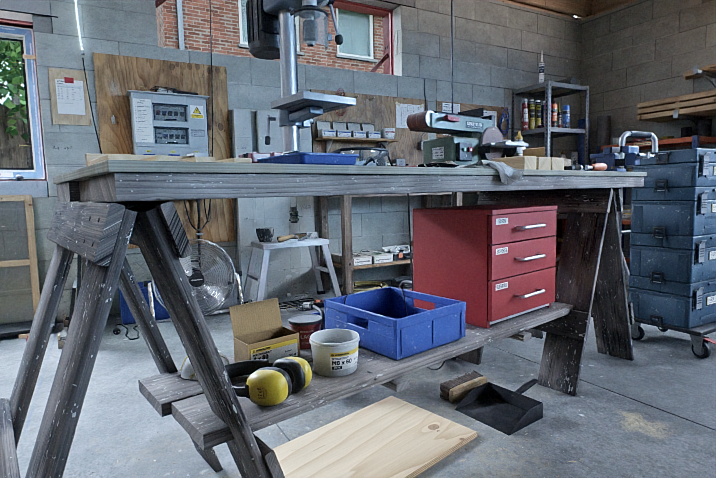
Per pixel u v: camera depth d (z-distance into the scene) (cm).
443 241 168.2
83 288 81.8
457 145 179.0
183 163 76.6
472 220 157.6
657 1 451.3
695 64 426.7
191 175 78.1
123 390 192.3
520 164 147.1
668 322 219.1
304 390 110.9
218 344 248.8
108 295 73.2
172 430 158.4
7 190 281.6
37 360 104.8
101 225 72.5
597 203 185.7
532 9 483.3
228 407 87.9
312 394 108.6
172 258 79.1
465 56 445.0
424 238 175.3
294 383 107.4
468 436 146.6
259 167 85.3
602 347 220.0
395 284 387.2
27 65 296.0
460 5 437.5
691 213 207.4
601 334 217.6
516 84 480.3
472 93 452.6
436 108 432.3
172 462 139.3
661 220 218.6
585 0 513.5
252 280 349.7
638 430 151.2
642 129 472.0
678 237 212.7
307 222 367.8
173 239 78.1
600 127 490.9
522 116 476.1
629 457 136.3
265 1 141.7
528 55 485.6
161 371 133.1
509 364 210.7
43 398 186.4
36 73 298.9
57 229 107.2
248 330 133.6
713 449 139.4
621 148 189.8
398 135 412.8
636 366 204.8
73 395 71.0
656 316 222.8
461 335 144.9
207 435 91.7
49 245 294.1
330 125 380.0
